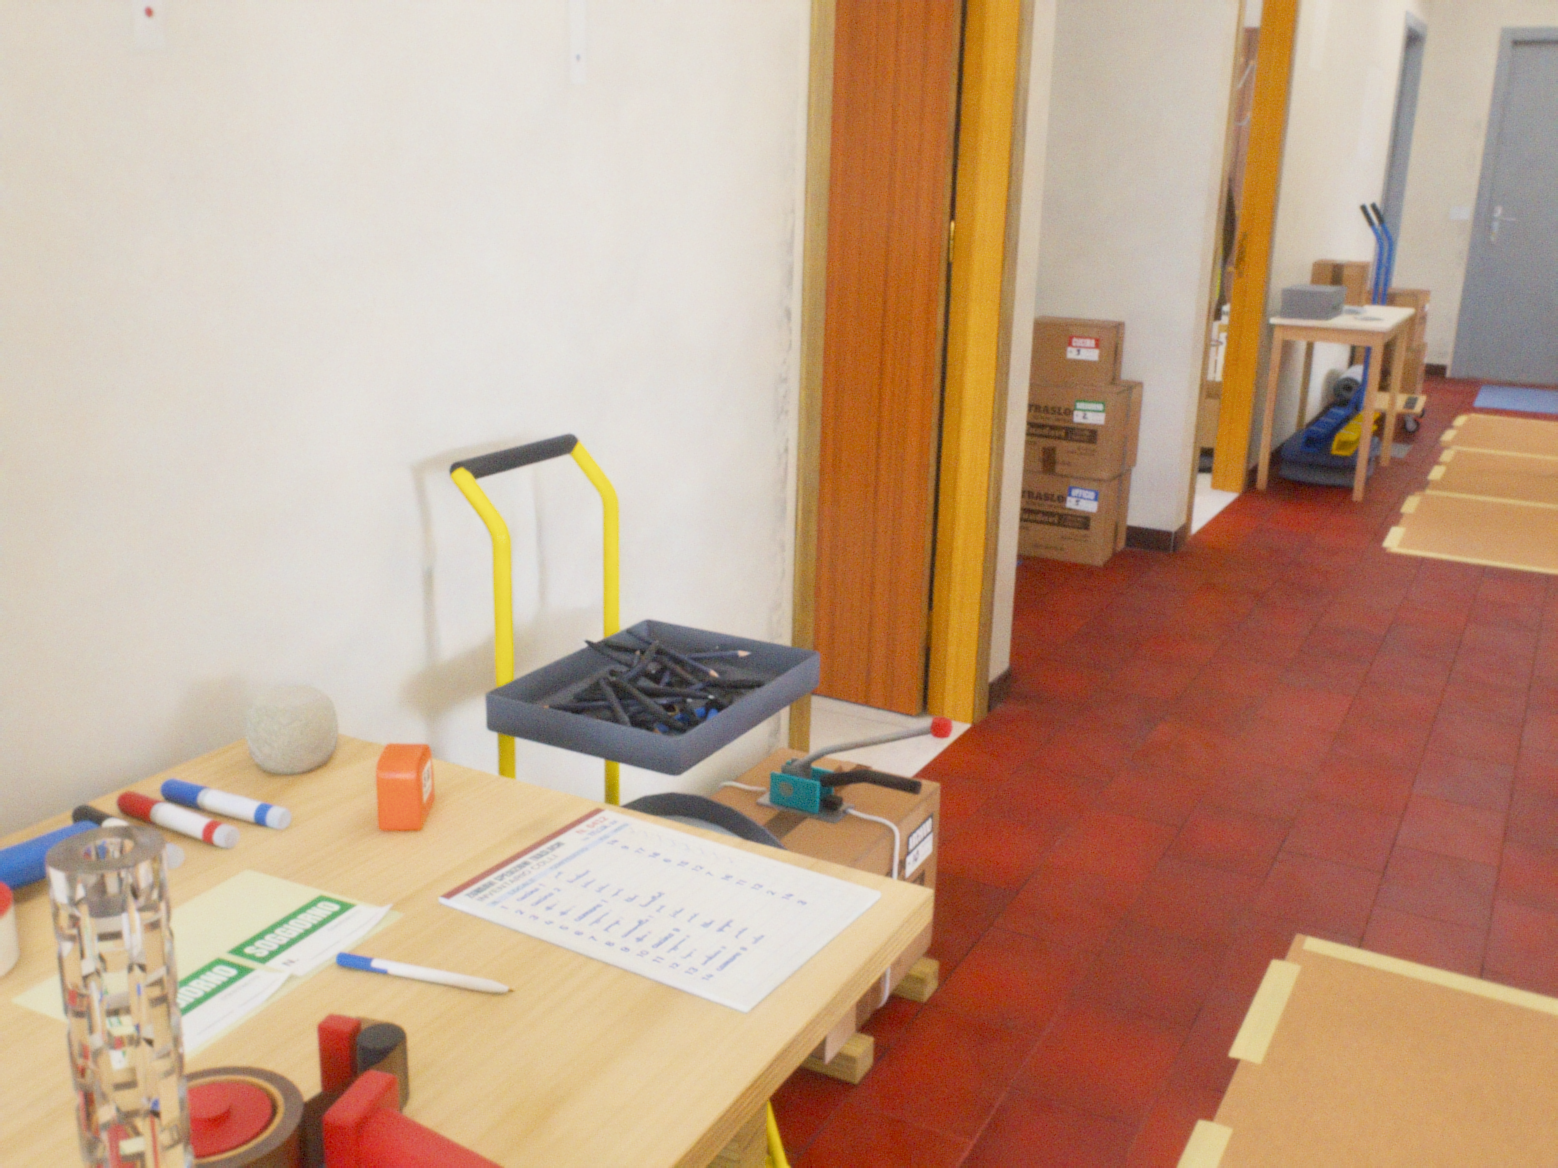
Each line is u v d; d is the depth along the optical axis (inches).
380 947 45.79
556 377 78.29
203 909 47.63
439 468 71.24
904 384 139.46
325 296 63.18
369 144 64.08
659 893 49.07
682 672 70.80
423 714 72.94
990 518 140.34
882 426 141.57
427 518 71.02
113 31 52.52
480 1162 33.79
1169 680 159.83
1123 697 154.44
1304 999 99.64
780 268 97.90
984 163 132.51
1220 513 235.46
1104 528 201.89
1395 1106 88.62
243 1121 34.33
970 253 135.49
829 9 97.46
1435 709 153.57
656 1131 37.65
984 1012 97.27
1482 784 135.31
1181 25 194.74
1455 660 168.91
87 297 53.21
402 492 69.22
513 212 73.19
